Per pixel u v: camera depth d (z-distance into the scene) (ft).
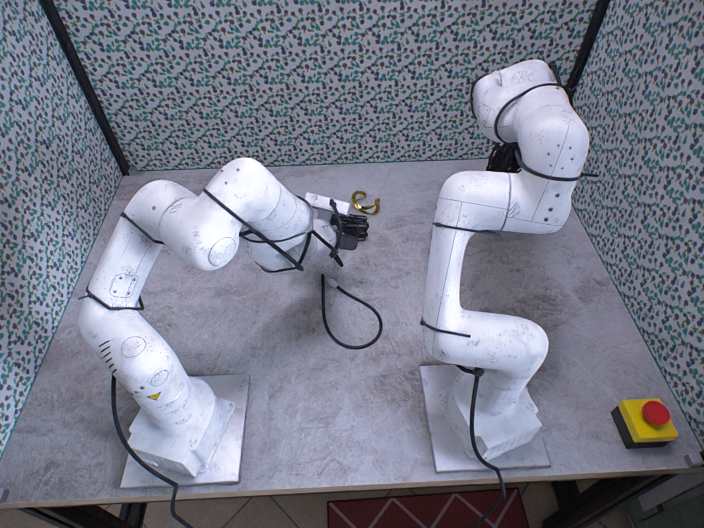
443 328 2.083
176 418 2.374
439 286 2.067
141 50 3.537
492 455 2.538
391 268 3.581
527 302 3.359
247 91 3.830
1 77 2.798
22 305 2.902
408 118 4.092
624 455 2.652
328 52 3.615
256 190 1.968
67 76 3.499
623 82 3.250
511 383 2.213
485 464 2.418
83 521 3.138
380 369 3.020
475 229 2.073
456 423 2.656
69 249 3.433
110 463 2.649
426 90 3.897
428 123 4.140
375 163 4.442
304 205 2.384
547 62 3.758
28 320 2.952
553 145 1.819
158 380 2.078
